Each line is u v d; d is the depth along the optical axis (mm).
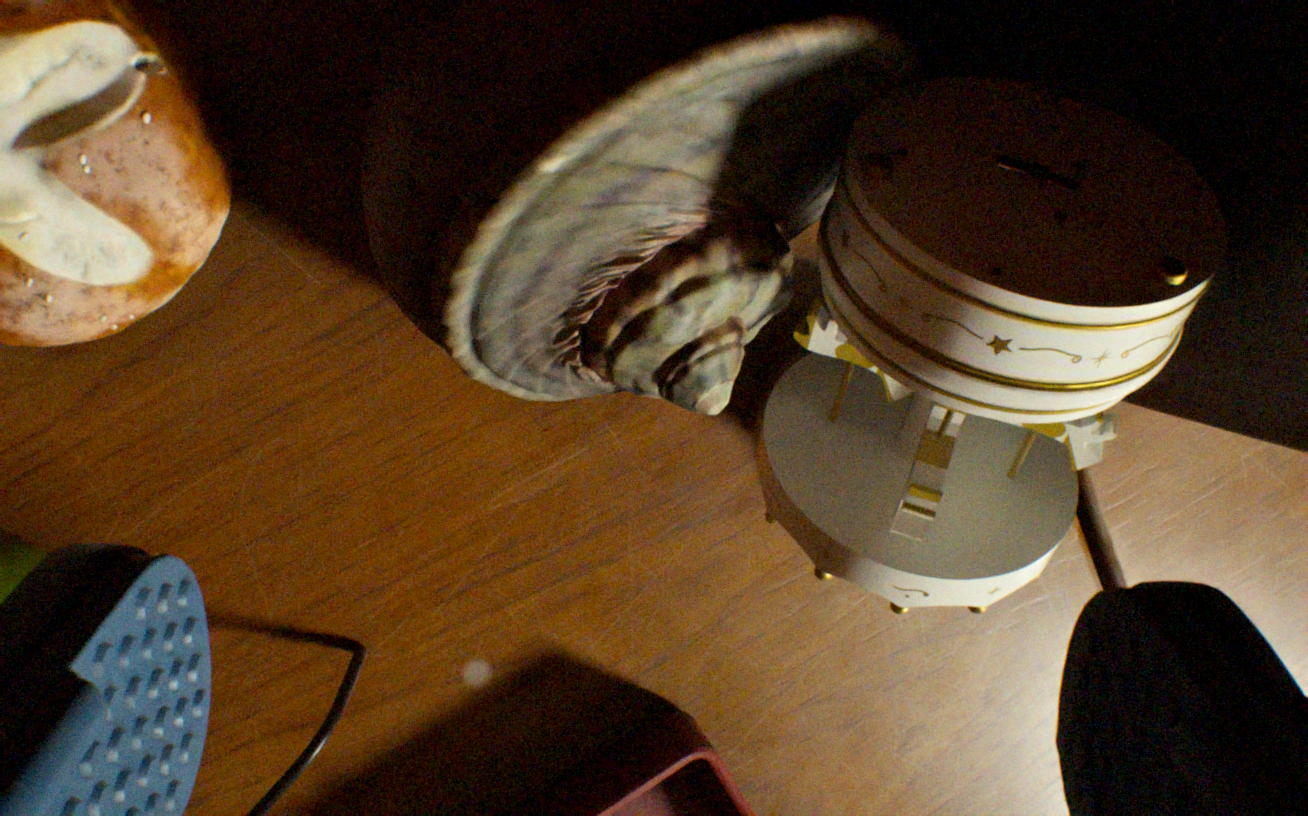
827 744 401
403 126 249
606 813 349
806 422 335
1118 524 416
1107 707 108
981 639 409
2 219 253
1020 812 429
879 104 280
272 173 317
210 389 324
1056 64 308
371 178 262
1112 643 107
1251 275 278
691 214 262
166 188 267
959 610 404
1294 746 84
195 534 330
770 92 249
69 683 86
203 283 318
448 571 352
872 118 275
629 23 236
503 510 353
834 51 252
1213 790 83
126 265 270
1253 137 256
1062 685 119
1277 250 266
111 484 322
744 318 289
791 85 251
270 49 311
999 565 307
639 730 377
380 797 361
